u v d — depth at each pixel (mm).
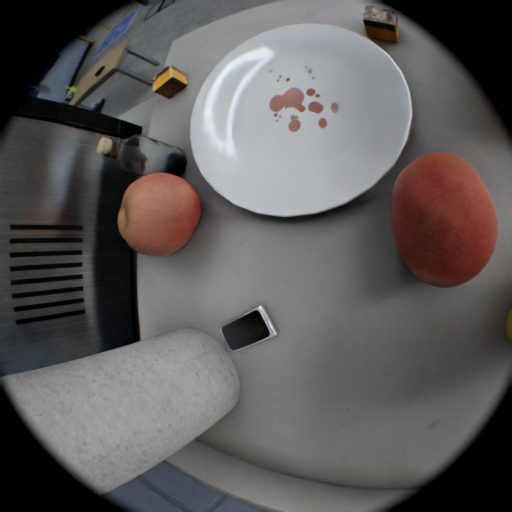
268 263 225
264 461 235
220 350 245
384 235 180
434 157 108
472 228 91
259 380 234
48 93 2425
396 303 177
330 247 200
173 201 201
